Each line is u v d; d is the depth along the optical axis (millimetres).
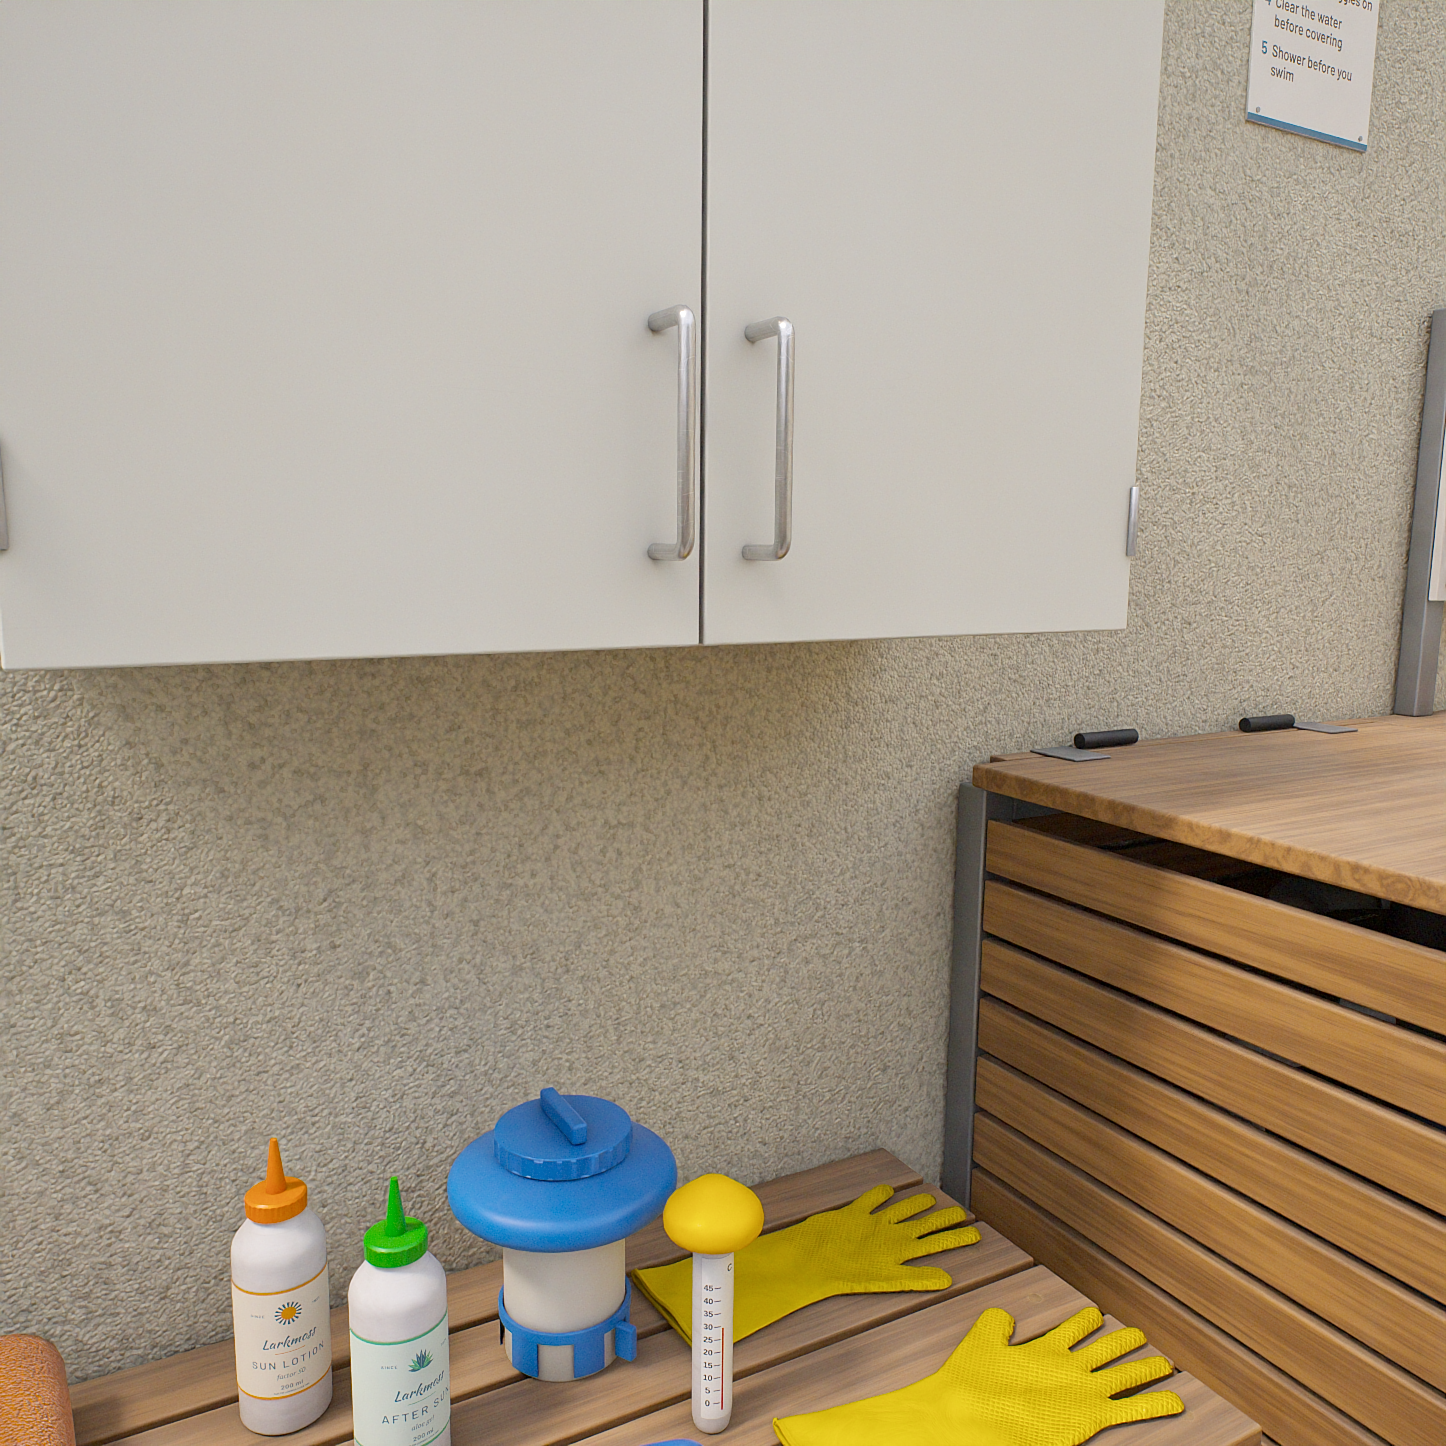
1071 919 1095
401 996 963
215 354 568
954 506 799
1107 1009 1063
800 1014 1163
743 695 1082
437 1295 776
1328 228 1382
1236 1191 1011
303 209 578
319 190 581
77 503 549
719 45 672
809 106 705
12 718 803
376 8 582
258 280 573
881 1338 935
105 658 563
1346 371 1434
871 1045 1213
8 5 511
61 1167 856
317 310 588
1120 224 836
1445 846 874
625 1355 891
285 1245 811
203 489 574
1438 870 809
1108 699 1312
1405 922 1116
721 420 705
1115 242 836
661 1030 1088
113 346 547
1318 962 879
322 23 571
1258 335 1349
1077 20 793
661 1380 885
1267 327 1355
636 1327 945
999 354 800
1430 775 1148
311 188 579
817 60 703
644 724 1036
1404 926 1117
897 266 750
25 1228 850
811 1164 1196
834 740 1138
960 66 753
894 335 756
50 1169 853
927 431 779
